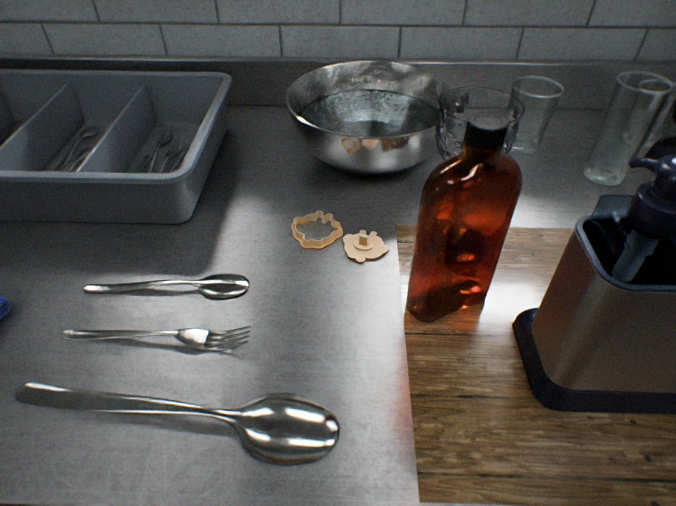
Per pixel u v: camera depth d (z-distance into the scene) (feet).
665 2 2.445
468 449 1.306
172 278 1.787
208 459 1.290
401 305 1.688
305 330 1.608
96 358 1.527
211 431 1.348
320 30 2.592
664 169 0.965
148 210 1.947
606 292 1.071
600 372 1.250
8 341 1.576
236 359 1.524
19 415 1.384
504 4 2.475
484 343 1.565
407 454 1.299
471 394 1.429
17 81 2.517
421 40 2.610
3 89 2.546
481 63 2.615
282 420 1.320
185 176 1.821
